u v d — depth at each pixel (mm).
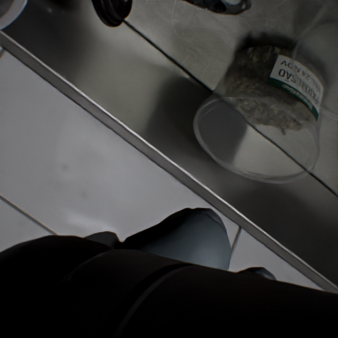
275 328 70
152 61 831
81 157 780
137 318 77
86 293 84
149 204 810
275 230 865
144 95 814
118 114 790
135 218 797
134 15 813
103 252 92
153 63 831
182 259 152
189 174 820
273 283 79
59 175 762
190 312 75
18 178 737
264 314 72
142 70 821
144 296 80
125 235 785
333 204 925
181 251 152
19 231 724
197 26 794
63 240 96
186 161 822
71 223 756
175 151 817
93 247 96
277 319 71
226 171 848
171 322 74
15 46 748
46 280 90
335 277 897
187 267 86
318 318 70
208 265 153
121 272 86
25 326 87
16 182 735
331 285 892
